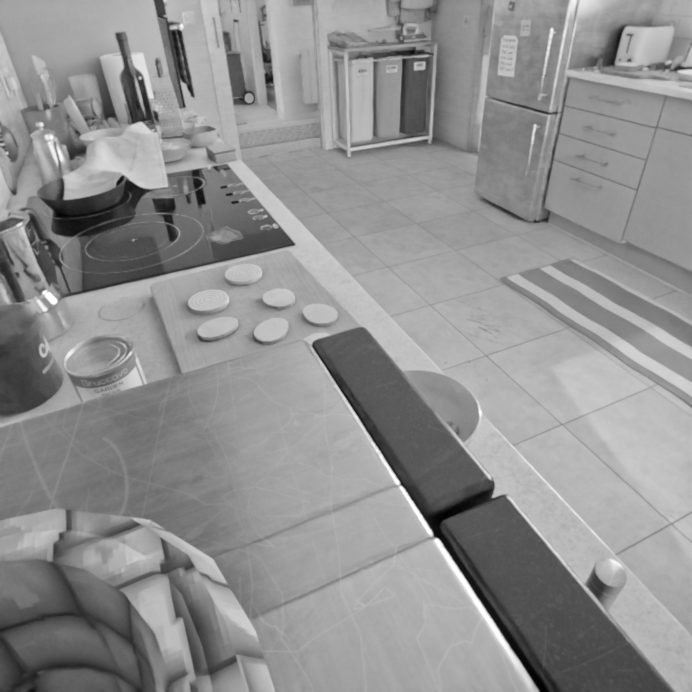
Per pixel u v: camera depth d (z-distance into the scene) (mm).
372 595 139
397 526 156
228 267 846
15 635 75
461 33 4148
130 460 181
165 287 798
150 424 196
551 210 3013
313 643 129
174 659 59
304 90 5583
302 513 161
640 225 2485
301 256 918
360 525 157
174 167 1403
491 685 119
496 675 121
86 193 1205
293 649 128
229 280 795
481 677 121
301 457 180
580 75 2517
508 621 134
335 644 129
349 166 4263
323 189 3814
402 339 698
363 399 206
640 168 2399
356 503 164
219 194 1190
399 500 164
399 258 2840
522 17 2691
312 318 699
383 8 4239
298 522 159
